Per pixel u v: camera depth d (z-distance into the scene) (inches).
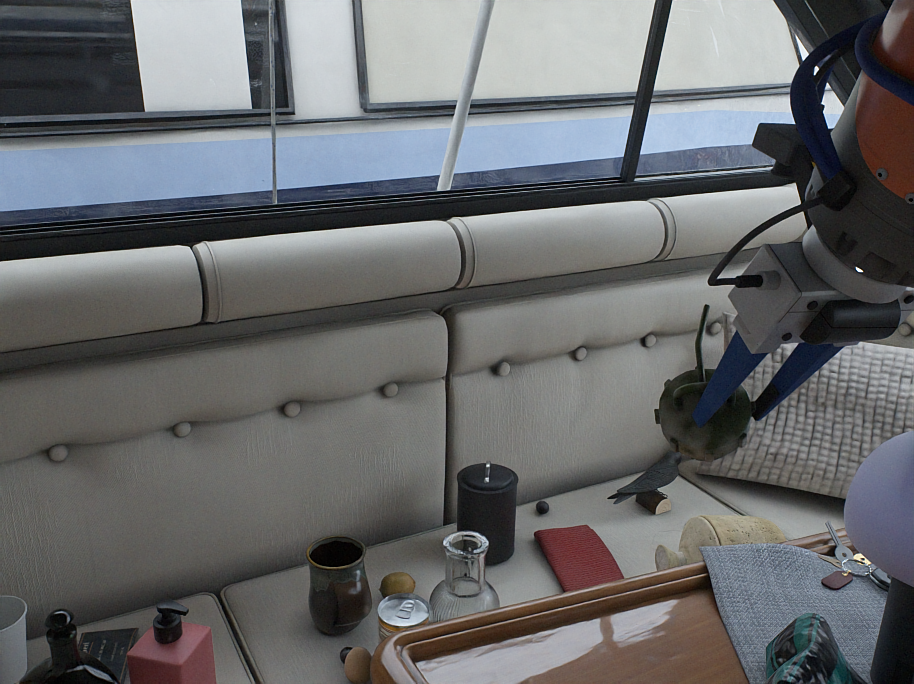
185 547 55.32
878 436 63.72
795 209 17.47
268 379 54.57
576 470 69.70
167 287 49.01
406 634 36.07
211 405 53.29
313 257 52.89
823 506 66.89
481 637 36.58
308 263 52.70
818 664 31.88
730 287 71.50
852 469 64.14
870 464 31.98
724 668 35.36
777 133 21.06
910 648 32.47
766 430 67.27
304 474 57.80
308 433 57.45
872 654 36.20
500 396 64.20
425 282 57.03
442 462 63.44
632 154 66.18
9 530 49.70
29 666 49.06
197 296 49.95
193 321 51.10
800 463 65.57
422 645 35.74
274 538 58.15
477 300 63.02
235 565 57.54
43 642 51.00
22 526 49.96
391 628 46.19
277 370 54.67
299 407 56.82
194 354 52.43
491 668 35.13
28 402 48.10
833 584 40.39
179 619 43.30
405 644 35.80
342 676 48.71
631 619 38.16
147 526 53.61
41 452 50.40
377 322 58.08
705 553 41.71
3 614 48.86
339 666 49.43
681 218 65.93
